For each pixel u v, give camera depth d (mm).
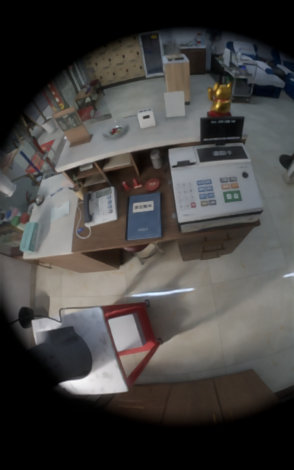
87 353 523
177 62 1865
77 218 883
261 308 1360
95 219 841
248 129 2314
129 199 894
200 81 3172
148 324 1173
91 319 600
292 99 2899
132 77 3243
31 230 784
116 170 1007
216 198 727
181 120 807
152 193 902
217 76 2948
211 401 739
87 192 915
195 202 724
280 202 1778
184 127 779
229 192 727
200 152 760
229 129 686
